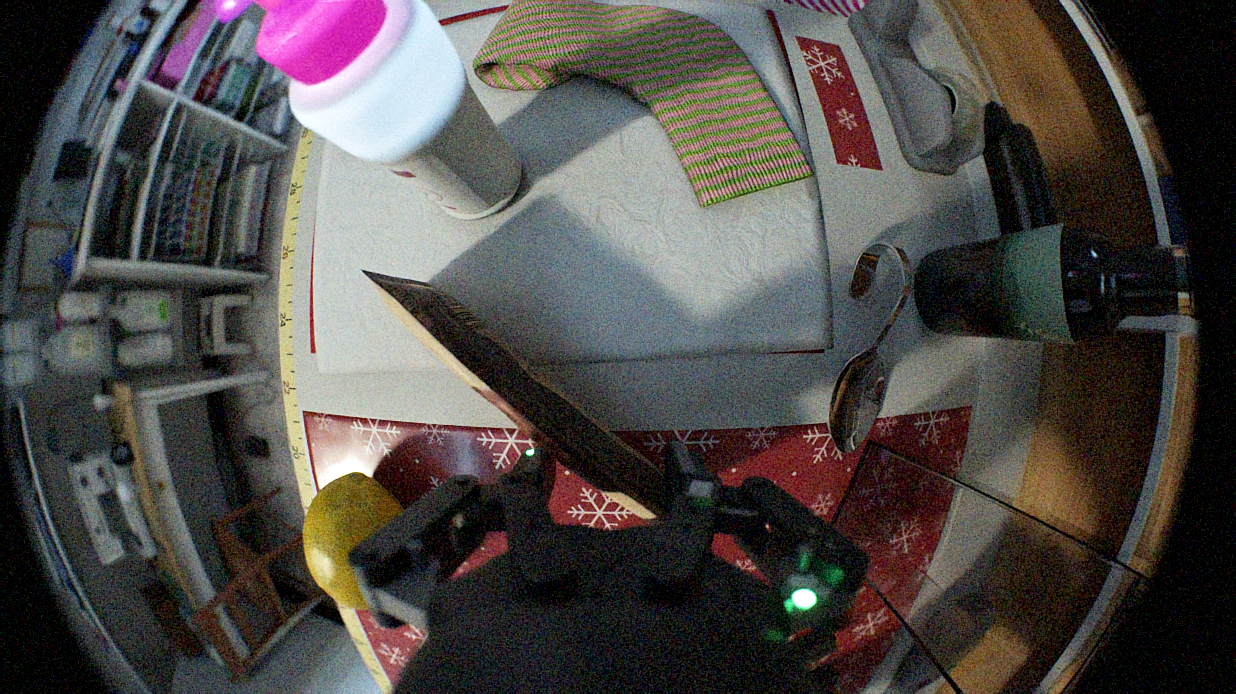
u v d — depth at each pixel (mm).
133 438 448
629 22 171
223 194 1005
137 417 489
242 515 950
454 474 204
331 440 208
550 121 187
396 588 71
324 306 202
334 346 203
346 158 195
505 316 195
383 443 206
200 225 771
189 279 818
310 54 50
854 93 173
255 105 1017
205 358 1126
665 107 175
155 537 477
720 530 116
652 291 190
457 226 194
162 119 420
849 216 181
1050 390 158
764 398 191
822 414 190
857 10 162
